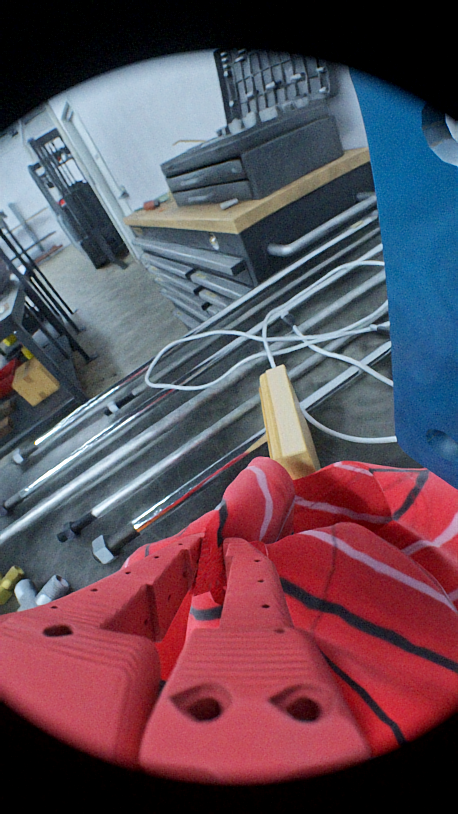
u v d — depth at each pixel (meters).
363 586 0.117
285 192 0.711
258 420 0.350
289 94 0.785
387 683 0.124
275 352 0.387
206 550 0.095
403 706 0.122
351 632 0.109
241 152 0.653
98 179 3.651
